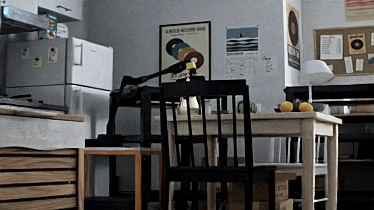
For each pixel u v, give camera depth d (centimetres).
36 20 446.0
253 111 336.8
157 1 568.2
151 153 324.4
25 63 468.1
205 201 519.4
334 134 345.0
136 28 574.1
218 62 541.2
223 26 542.1
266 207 313.8
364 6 561.1
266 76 523.9
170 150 315.8
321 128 316.2
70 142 146.0
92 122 474.6
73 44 453.9
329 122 331.6
